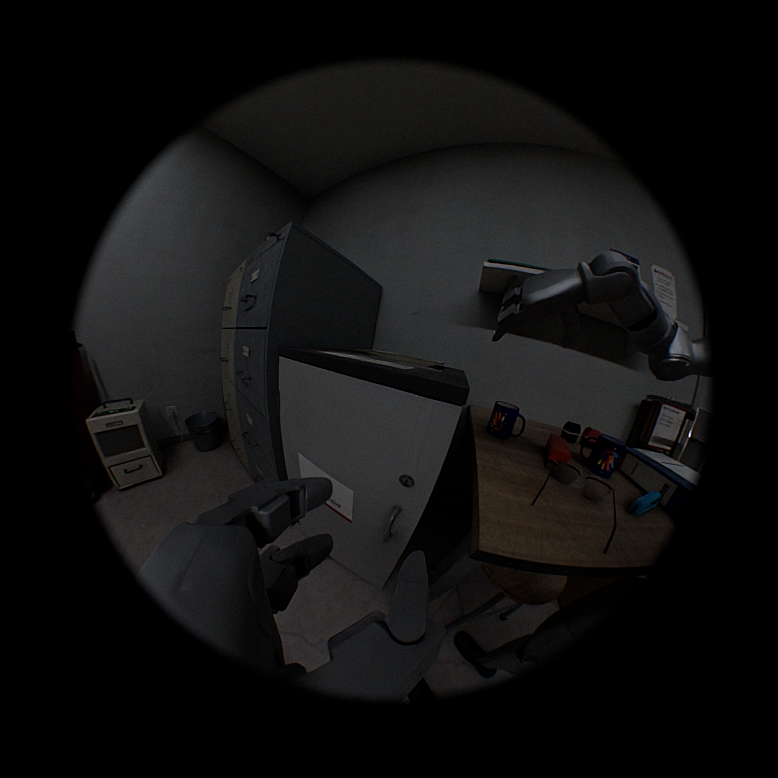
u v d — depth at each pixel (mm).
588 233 331
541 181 358
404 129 427
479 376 725
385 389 250
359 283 701
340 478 329
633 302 64
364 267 937
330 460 335
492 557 109
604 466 190
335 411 306
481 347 706
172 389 654
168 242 358
